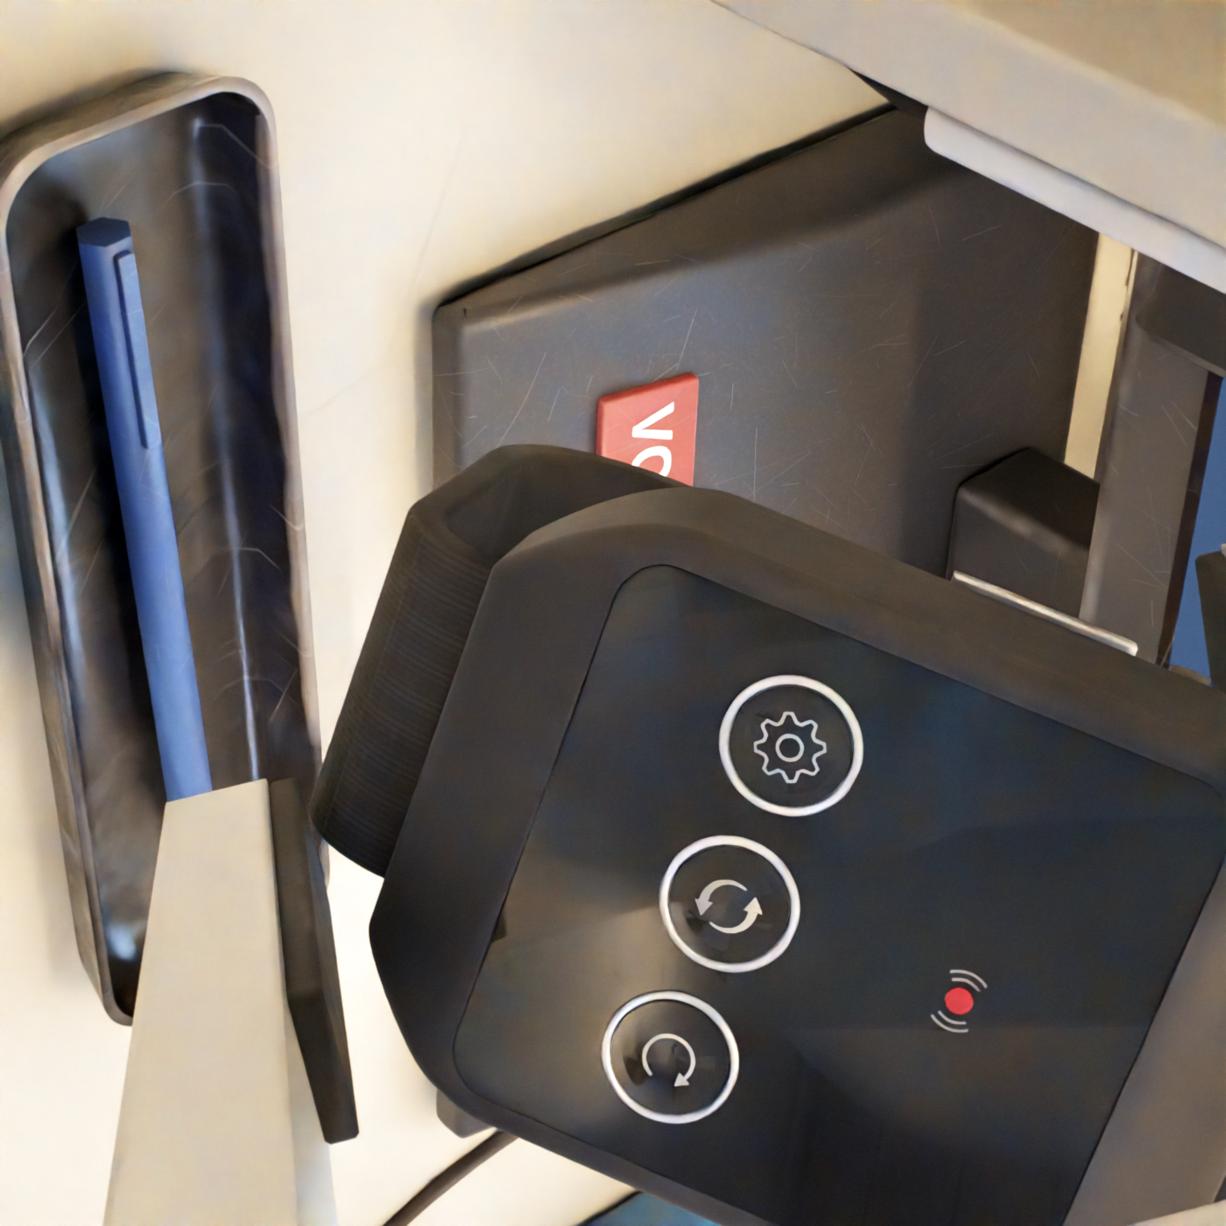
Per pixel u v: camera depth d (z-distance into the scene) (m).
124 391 0.477
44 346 0.473
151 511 0.494
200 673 0.537
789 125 0.591
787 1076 0.170
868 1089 0.169
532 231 0.550
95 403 0.487
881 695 0.163
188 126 0.471
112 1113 0.585
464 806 0.172
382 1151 0.661
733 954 0.168
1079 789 0.162
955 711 0.162
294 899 0.166
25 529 0.477
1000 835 0.164
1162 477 0.558
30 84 0.451
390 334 0.535
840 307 0.575
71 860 0.525
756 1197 0.172
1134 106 0.416
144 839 0.548
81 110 0.449
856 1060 0.169
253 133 0.468
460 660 0.172
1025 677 0.162
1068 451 0.735
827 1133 0.170
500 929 0.171
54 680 0.492
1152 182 0.418
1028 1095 0.167
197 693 0.524
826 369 0.582
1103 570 0.578
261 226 0.479
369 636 0.183
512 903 0.171
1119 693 0.163
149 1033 0.150
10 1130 0.565
